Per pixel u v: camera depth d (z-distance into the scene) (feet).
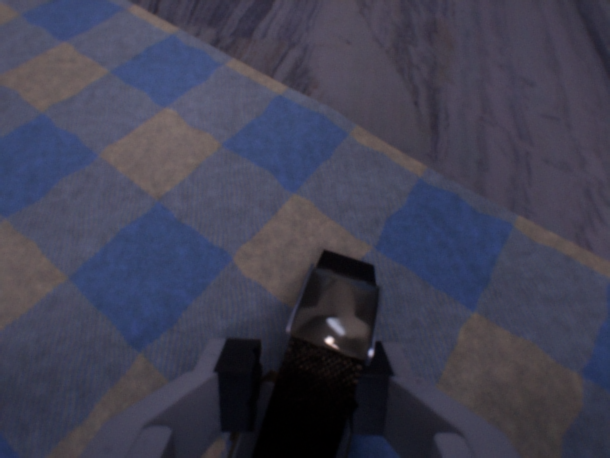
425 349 0.353
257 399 0.302
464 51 0.623
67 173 0.449
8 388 0.319
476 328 0.365
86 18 0.617
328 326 0.235
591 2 0.721
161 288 0.371
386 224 0.426
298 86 0.561
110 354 0.336
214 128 0.496
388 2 0.696
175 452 0.226
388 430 0.260
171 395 0.227
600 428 0.323
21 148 0.467
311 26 0.646
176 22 0.639
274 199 0.435
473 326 0.366
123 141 0.479
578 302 0.383
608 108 0.559
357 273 0.293
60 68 0.549
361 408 0.262
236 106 0.520
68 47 0.575
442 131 0.521
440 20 0.670
